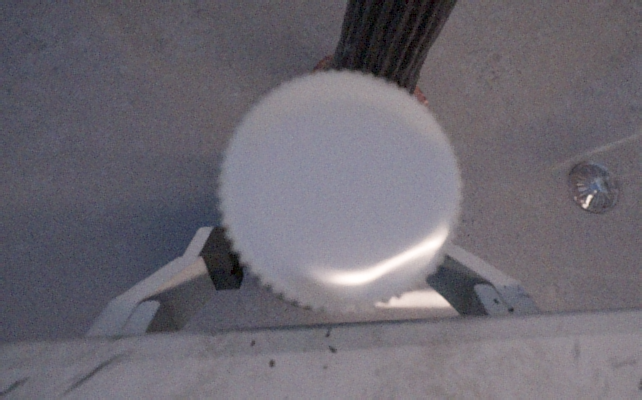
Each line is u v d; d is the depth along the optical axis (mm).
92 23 262
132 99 254
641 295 270
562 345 50
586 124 296
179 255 237
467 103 286
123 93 254
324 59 237
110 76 256
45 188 235
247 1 281
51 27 258
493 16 307
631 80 310
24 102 245
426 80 286
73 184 238
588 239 274
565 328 53
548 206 276
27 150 239
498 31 304
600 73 308
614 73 310
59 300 223
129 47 262
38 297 222
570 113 296
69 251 229
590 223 277
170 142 251
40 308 220
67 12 262
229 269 88
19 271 223
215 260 85
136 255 233
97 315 223
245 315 234
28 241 227
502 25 306
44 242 228
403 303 248
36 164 238
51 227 231
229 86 265
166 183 245
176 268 79
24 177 235
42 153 239
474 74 293
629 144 297
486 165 277
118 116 251
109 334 61
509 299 68
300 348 50
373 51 146
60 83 251
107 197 239
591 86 304
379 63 152
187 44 268
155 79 259
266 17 281
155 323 65
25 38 254
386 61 150
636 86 310
